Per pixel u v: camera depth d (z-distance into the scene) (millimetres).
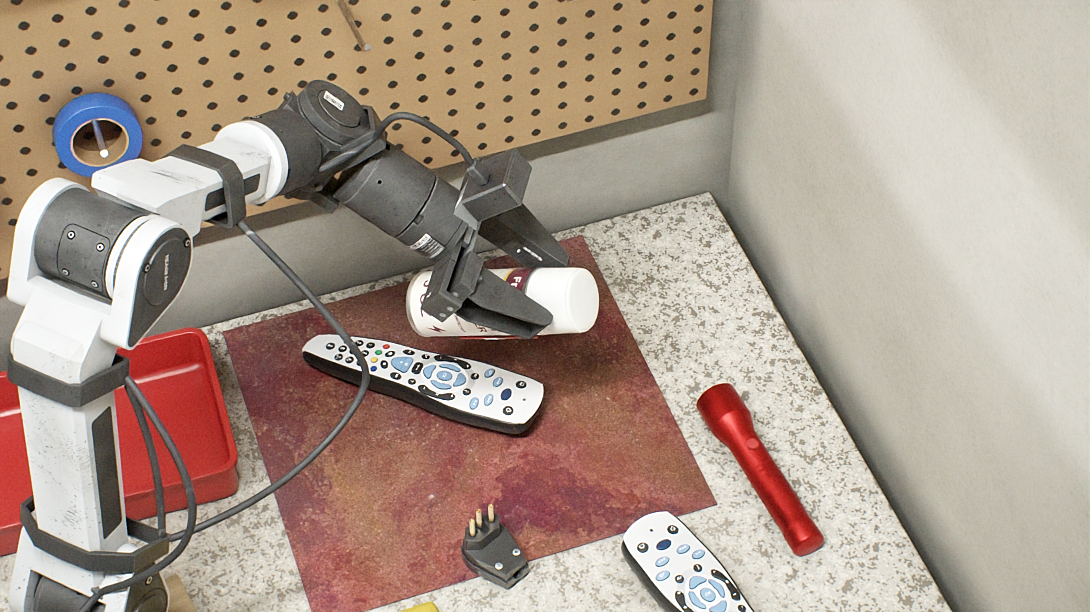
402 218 1446
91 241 1206
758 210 1768
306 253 1709
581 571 1550
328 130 1408
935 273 1432
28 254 1222
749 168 1761
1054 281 1258
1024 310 1310
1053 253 1250
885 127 1449
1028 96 1227
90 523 1295
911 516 1605
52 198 1222
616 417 1646
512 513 1584
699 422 1645
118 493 1308
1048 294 1271
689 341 1703
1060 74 1182
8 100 1455
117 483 1302
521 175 1432
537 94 1630
